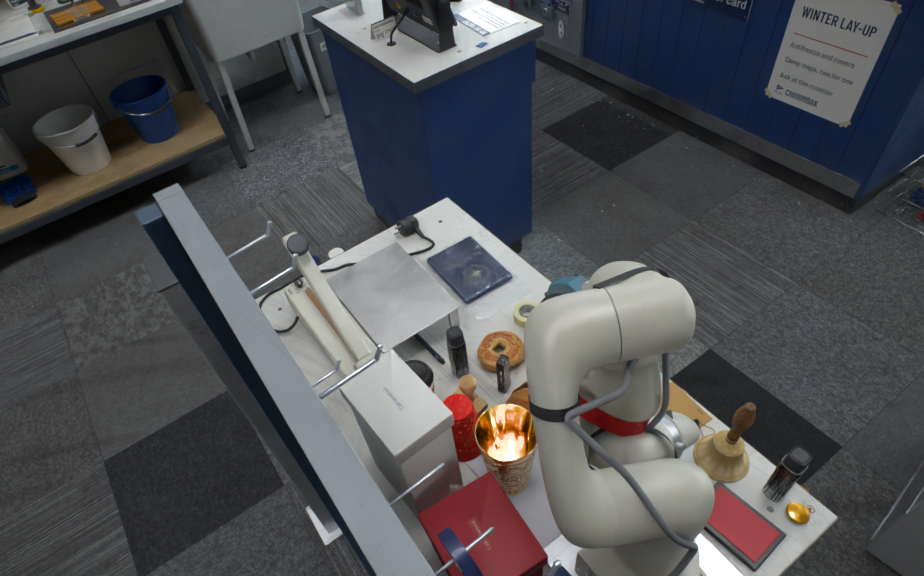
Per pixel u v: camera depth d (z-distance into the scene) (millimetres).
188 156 3042
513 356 1064
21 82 3028
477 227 1349
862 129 2258
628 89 3145
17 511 2017
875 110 2187
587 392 735
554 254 2536
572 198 2766
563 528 620
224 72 3016
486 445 898
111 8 2553
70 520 1972
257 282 2634
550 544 859
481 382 1070
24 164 3061
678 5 2650
